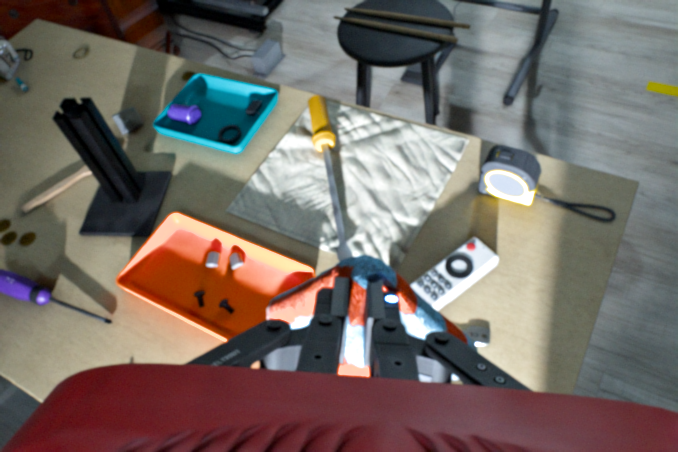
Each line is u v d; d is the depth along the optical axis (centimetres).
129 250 75.9
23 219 82.3
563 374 57.8
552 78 189.9
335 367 16.6
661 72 184.3
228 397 6.3
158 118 88.7
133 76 99.9
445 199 73.5
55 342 68.8
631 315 136.3
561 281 64.1
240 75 95.6
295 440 5.8
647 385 126.0
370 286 23.1
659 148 165.6
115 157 73.8
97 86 99.6
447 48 205.5
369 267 23.6
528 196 69.5
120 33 160.1
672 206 153.1
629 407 6.5
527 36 205.1
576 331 60.3
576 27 204.2
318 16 231.7
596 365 130.3
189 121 87.1
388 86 199.3
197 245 74.4
